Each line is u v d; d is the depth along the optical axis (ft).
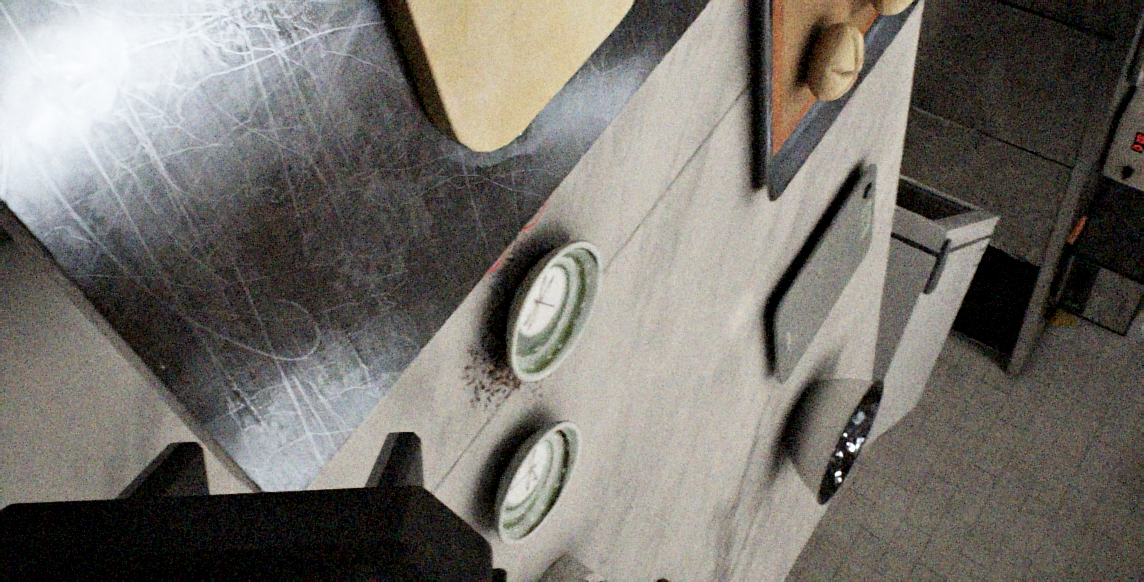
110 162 0.830
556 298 2.324
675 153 2.595
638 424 3.146
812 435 4.519
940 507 11.899
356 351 1.185
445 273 1.267
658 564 3.897
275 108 0.944
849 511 12.027
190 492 0.933
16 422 1.340
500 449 2.466
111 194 0.842
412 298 1.232
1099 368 12.511
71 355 1.367
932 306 6.882
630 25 1.388
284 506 0.744
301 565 0.692
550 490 2.677
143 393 1.493
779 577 5.913
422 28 0.999
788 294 3.675
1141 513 11.536
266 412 1.102
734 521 4.574
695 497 3.944
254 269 1.003
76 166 0.807
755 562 5.249
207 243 0.943
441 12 1.012
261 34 0.899
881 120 3.928
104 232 0.851
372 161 1.078
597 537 3.247
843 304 4.602
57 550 0.703
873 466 12.273
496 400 2.352
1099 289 11.180
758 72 2.772
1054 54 9.165
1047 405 12.361
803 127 3.236
